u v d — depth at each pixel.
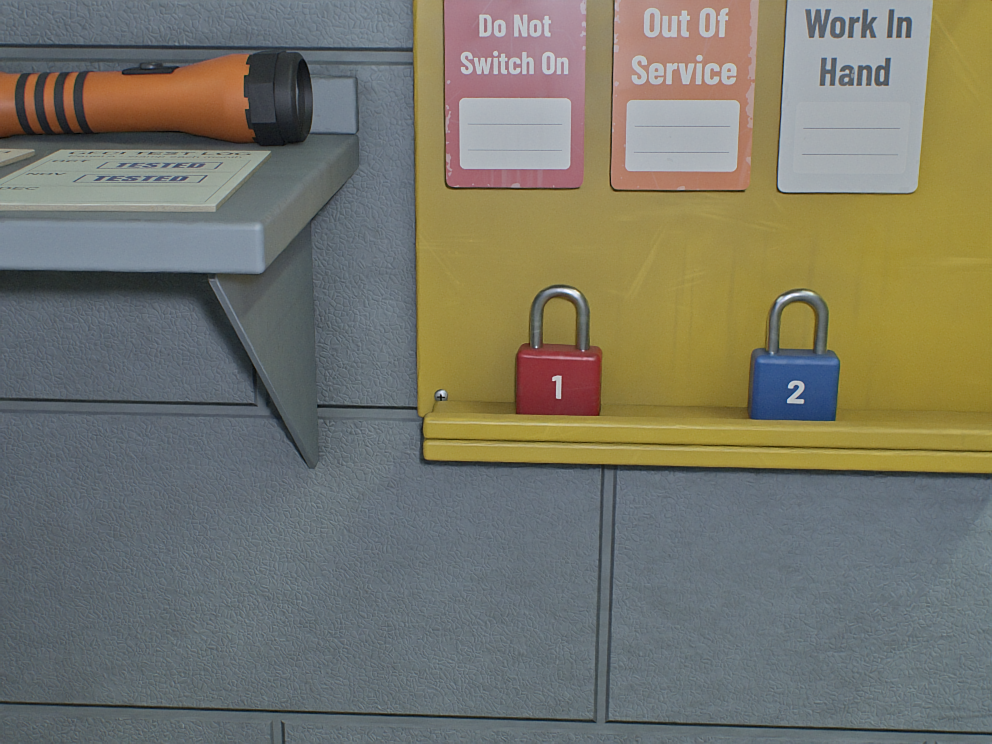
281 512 0.809
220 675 0.843
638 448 0.707
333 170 0.657
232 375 0.785
